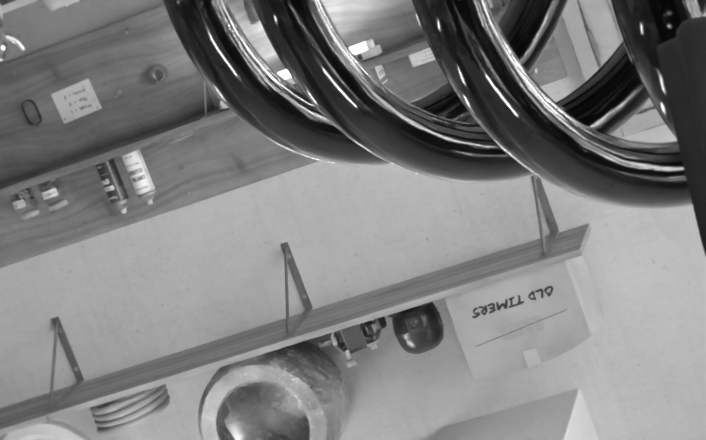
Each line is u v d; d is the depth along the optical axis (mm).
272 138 427
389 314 6217
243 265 6655
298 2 382
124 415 6541
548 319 6127
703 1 431
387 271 6552
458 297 6180
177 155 6577
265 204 6582
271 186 6561
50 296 6837
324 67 386
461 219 6451
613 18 6143
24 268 6830
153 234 6695
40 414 6602
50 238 6753
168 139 6569
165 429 6876
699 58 85
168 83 6518
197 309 6733
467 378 6590
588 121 421
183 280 6716
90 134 6623
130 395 6782
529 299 6125
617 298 6409
